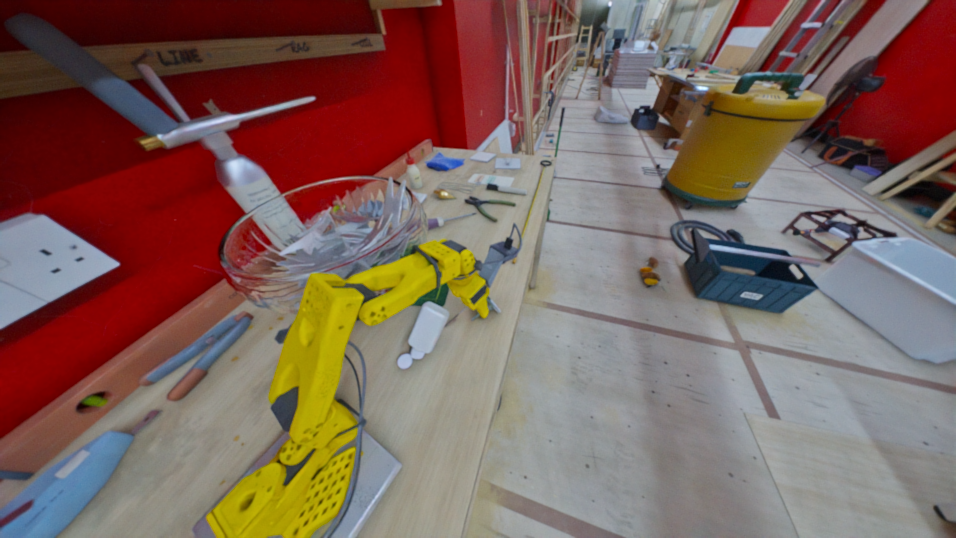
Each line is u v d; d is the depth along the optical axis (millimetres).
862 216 2043
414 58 921
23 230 273
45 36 228
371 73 745
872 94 2849
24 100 275
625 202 2266
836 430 967
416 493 281
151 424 337
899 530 767
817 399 1050
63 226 315
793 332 1281
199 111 415
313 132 611
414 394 357
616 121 4134
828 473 873
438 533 258
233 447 316
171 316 408
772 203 2211
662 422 1006
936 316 1081
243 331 435
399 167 880
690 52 8131
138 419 342
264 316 464
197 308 423
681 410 1035
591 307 1426
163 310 420
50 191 302
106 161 337
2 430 300
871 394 1057
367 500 264
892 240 1321
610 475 892
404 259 282
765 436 959
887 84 2717
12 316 276
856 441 937
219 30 417
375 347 412
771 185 2462
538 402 1073
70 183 314
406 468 297
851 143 2711
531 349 1250
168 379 382
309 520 242
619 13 10583
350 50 632
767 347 1225
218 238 474
